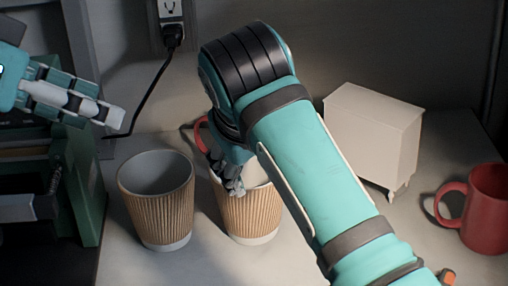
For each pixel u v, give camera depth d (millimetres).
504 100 1126
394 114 861
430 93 1107
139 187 872
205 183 974
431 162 989
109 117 545
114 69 1037
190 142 1064
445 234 856
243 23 1008
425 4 1010
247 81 503
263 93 498
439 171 969
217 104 520
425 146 1024
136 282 811
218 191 810
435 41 1049
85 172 814
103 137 1050
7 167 792
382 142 863
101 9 976
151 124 1102
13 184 806
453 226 845
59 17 978
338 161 467
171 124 1105
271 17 1006
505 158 1115
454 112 1102
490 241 802
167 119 1099
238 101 500
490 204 772
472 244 821
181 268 829
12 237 843
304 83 1078
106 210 924
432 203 910
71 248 850
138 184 869
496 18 1014
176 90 1068
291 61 518
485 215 784
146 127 1105
